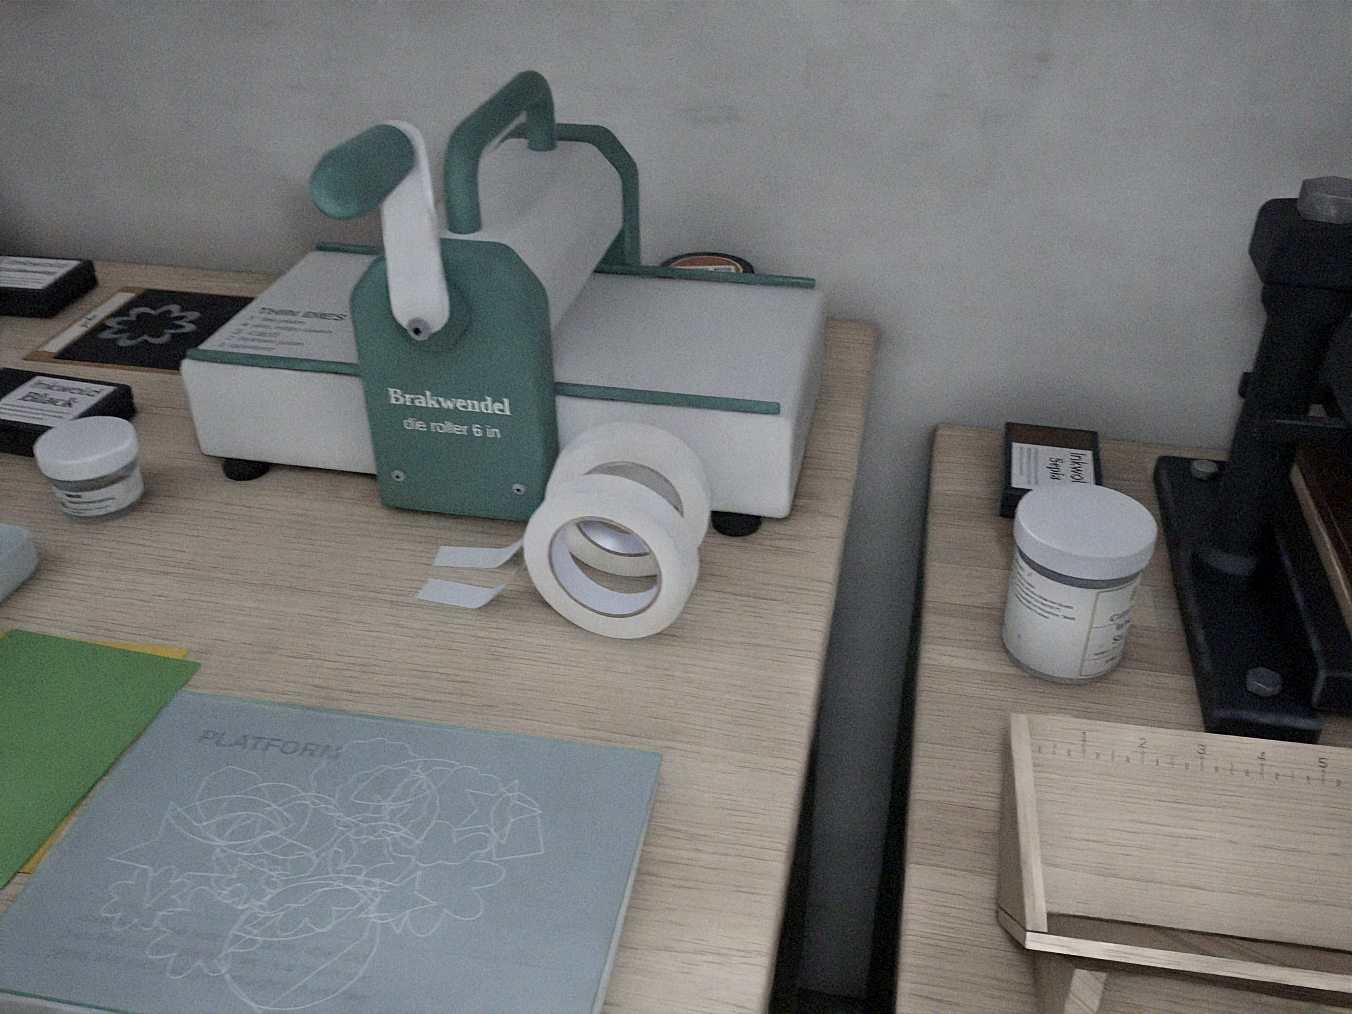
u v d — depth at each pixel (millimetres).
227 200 988
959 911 578
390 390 665
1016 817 521
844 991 1356
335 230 982
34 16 937
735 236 916
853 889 1266
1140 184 836
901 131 850
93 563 678
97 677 598
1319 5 758
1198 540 761
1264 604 733
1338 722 681
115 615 640
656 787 533
